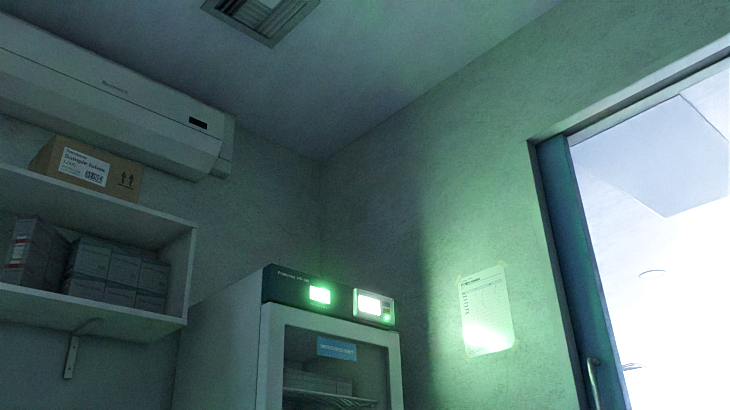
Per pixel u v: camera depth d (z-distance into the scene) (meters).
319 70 2.594
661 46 1.934
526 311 1.997
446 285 2.291
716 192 3.660
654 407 10.072
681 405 9.971
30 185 1.894
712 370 7.824
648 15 2.005
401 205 2.627
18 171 1.832
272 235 2.800
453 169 2.457
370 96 2.758
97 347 2.073
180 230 2.199
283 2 2.271
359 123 2.935
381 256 2.621
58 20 2.307
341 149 3.112
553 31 2.288
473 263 2.227
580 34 2.189
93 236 2.216
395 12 2.324
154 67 2.545
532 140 2.222
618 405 1.743
